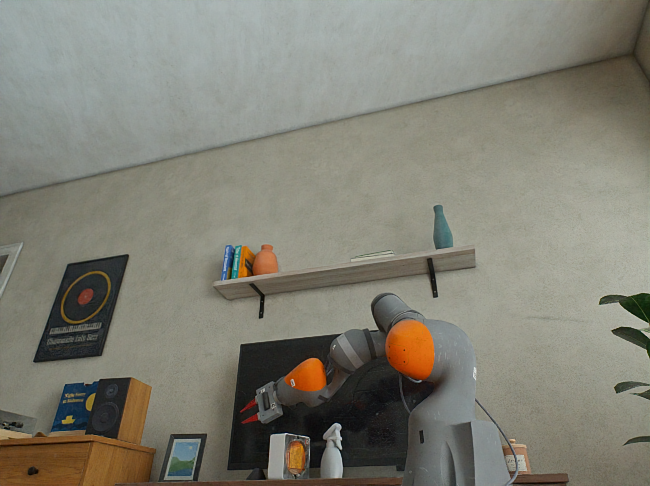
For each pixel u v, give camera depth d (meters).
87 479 1.813
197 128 3.232
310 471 2.029
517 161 2.551
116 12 2.499
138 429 2.157
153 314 2.753
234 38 2.631
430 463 1.041
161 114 3.122
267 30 2.587
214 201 3.103
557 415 1.861
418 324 1.241
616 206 2.246
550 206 2.350
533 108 2.711
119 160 3.519
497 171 2.556
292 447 1.701
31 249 3.417
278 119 3.158
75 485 1.796
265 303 2.557
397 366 1.215
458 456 1.027
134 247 3.102
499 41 2.643
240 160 3.242
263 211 2.923
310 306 2.462
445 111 2.906
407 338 1.203
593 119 2.547
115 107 3.070
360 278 2.407
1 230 3.654
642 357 1.879
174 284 2.826
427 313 2.248
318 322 2.399
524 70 2.811
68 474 1.830
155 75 2.850
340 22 2.545
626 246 2.131
